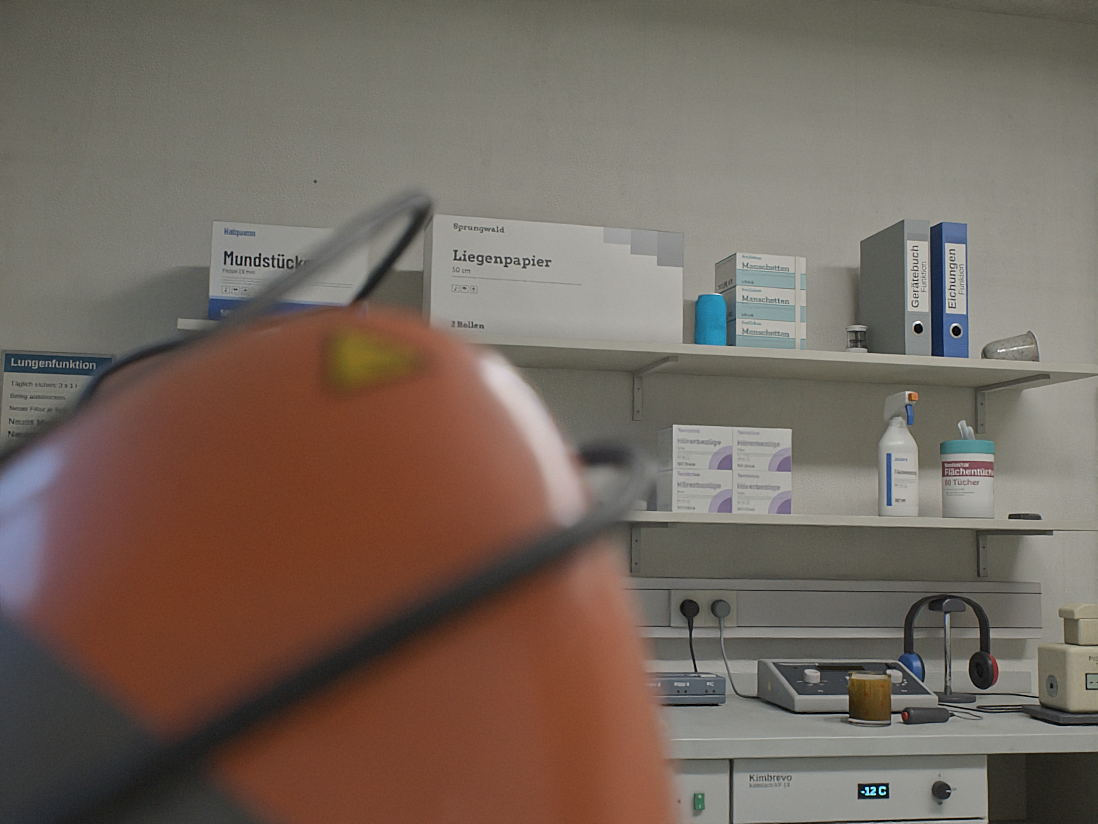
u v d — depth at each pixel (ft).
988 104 10.198
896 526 8.581
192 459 0.570
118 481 0.567
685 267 9.550
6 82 8.675
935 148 10.066
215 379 0.621
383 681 0.518
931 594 9.496
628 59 9.608
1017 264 10.121
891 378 9.461
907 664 9.077
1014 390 10.015
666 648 9.255
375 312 0.683
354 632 0.499
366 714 0.508
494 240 8.353
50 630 0.513
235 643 0.510
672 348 8.367
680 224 9.573
